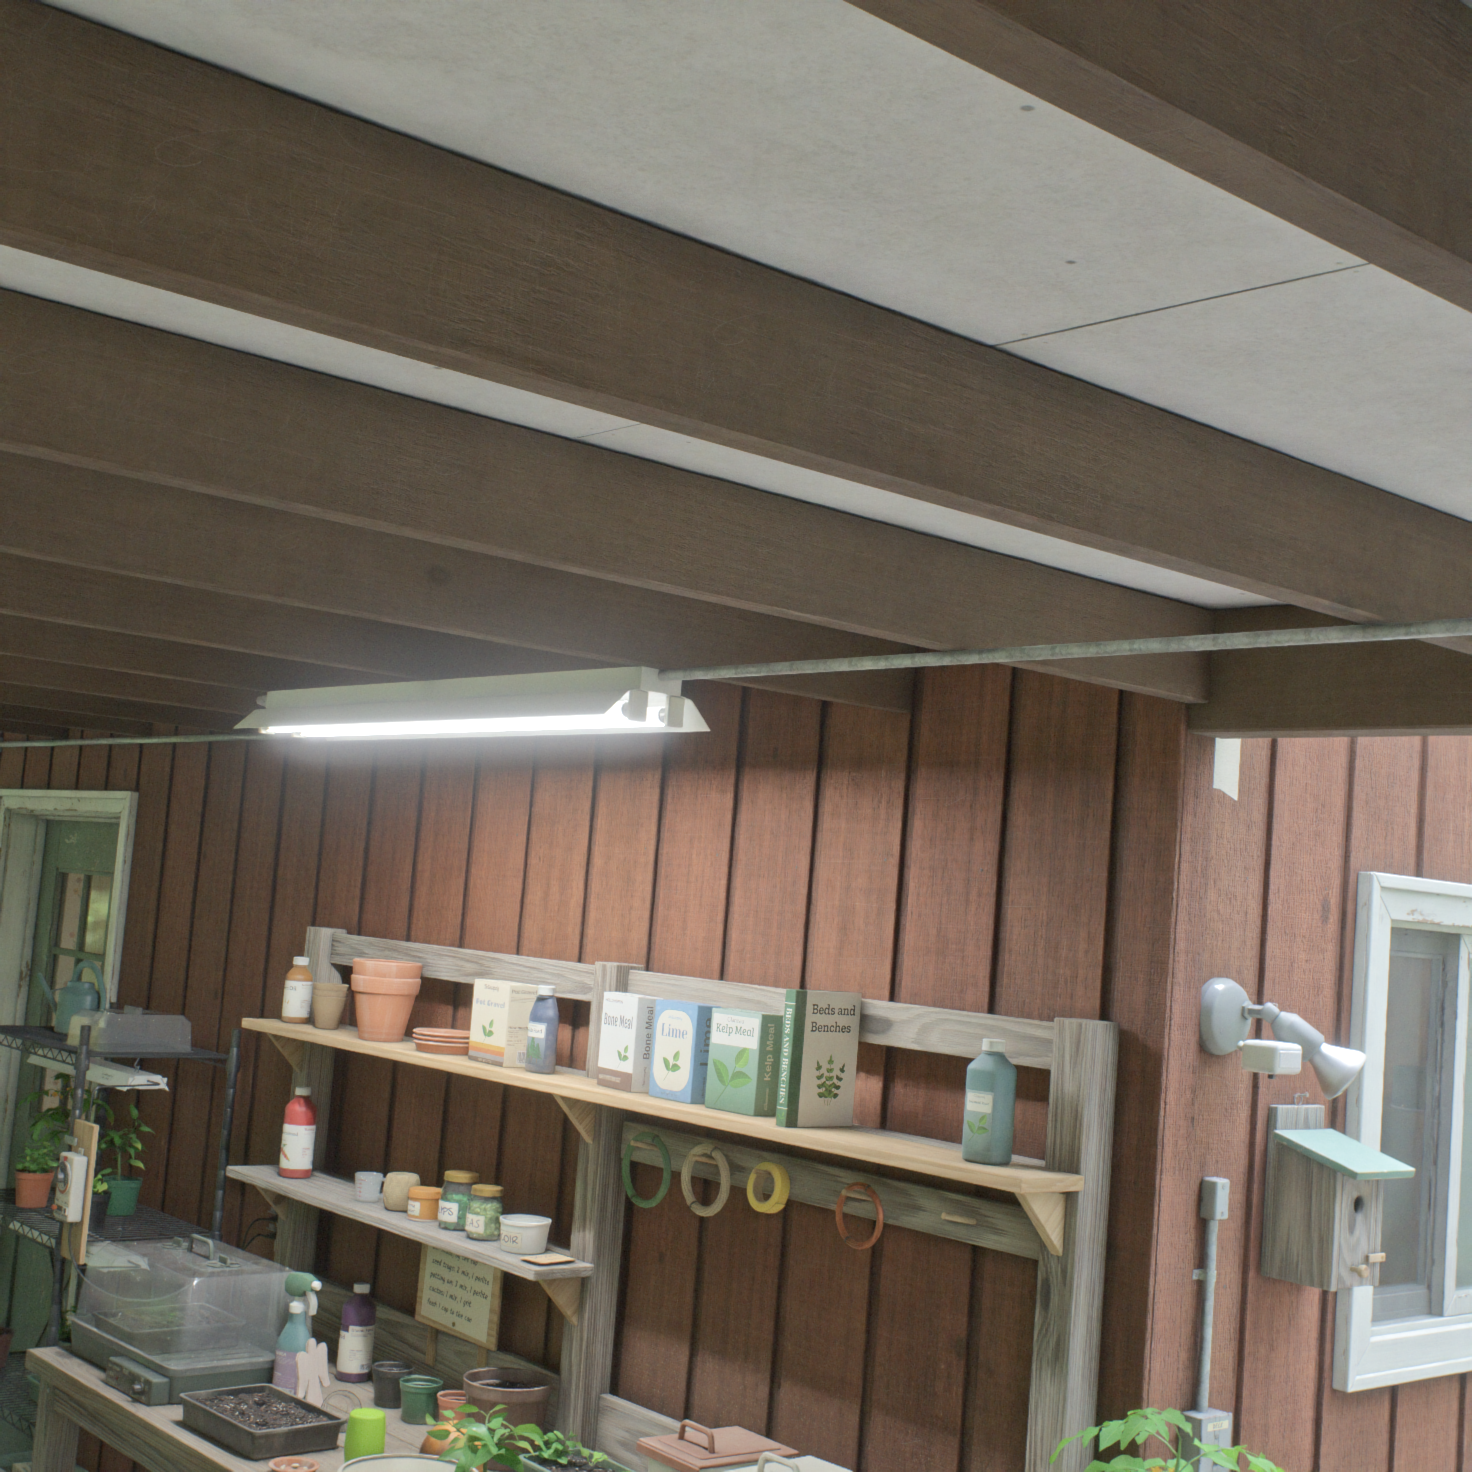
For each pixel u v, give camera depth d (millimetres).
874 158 1290
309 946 4638
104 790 5882
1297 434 1892
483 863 4288
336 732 3834
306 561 2609
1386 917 3237
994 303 1571
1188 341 1628
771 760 3608
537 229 1373
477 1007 3929
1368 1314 3181
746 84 1190
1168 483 1836
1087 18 811
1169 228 1374
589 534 2156
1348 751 3231
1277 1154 3028
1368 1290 3182
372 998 4183
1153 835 2920
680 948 3741
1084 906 3017
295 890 4913
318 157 1262
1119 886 2984
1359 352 1620
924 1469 3125
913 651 3357
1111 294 1526
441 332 1320
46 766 6242
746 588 2304
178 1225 4991
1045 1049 2962
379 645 3374
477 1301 3998
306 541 2609
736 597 2293
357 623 3347
